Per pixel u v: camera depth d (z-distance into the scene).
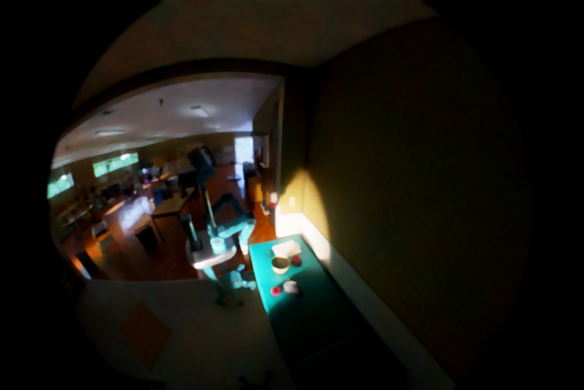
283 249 1.499
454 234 0.295
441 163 0.325
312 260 1.374
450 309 0.236
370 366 0.408
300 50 0.607
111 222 2.105
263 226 3.083
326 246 1.253
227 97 2.207
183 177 3.628
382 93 0.474
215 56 0.559
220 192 4.873
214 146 9.917
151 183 6.174
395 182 0.565
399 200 0.557
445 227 0.337
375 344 0.550
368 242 0.783
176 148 8.423
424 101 0.299
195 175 3.914
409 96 0.352
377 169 0.657
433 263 0.379
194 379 0.413
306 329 0.730
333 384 0.346
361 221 0.829
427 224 0.421
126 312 0.626
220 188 5.288
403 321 0.468
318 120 1.075
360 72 0.530
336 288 1.059
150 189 5.107
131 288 0.980
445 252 0.329
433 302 0.334
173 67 0.463
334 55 0.618
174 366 0.439
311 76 0.964
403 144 0.476
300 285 1.003
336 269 1.127
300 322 0.781
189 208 3.573
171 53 0.318
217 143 9.912
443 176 0.328
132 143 3.903
